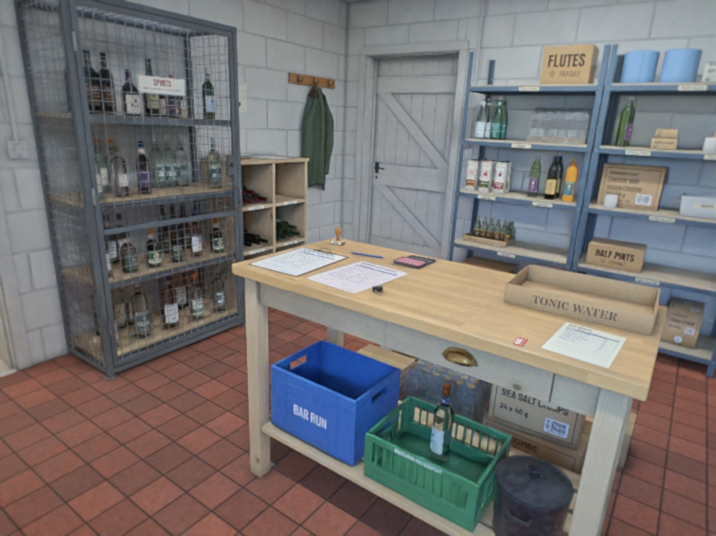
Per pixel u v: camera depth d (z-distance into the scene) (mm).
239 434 2188
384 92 4429
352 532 1689
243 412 2354
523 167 3692
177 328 3022
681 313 3000
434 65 4114
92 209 2341
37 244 2605
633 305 1443
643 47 3090
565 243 3634
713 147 2694
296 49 3873
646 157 3210
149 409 2345
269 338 3167
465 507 1491
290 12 3746
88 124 2246
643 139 3198
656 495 1928
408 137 4409
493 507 1421
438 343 1303
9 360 2645
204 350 2964
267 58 3647
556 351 1120
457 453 1733
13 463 1947
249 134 3654
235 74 2867
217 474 1936
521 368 1178
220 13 3237
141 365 2754
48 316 2727
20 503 1750
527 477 1356
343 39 4319
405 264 1745
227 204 3283
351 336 3251
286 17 3723
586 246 3542
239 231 3147
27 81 2398
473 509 1393
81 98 2199
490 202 3906
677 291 3274
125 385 2547
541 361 1103
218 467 1975
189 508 1762
